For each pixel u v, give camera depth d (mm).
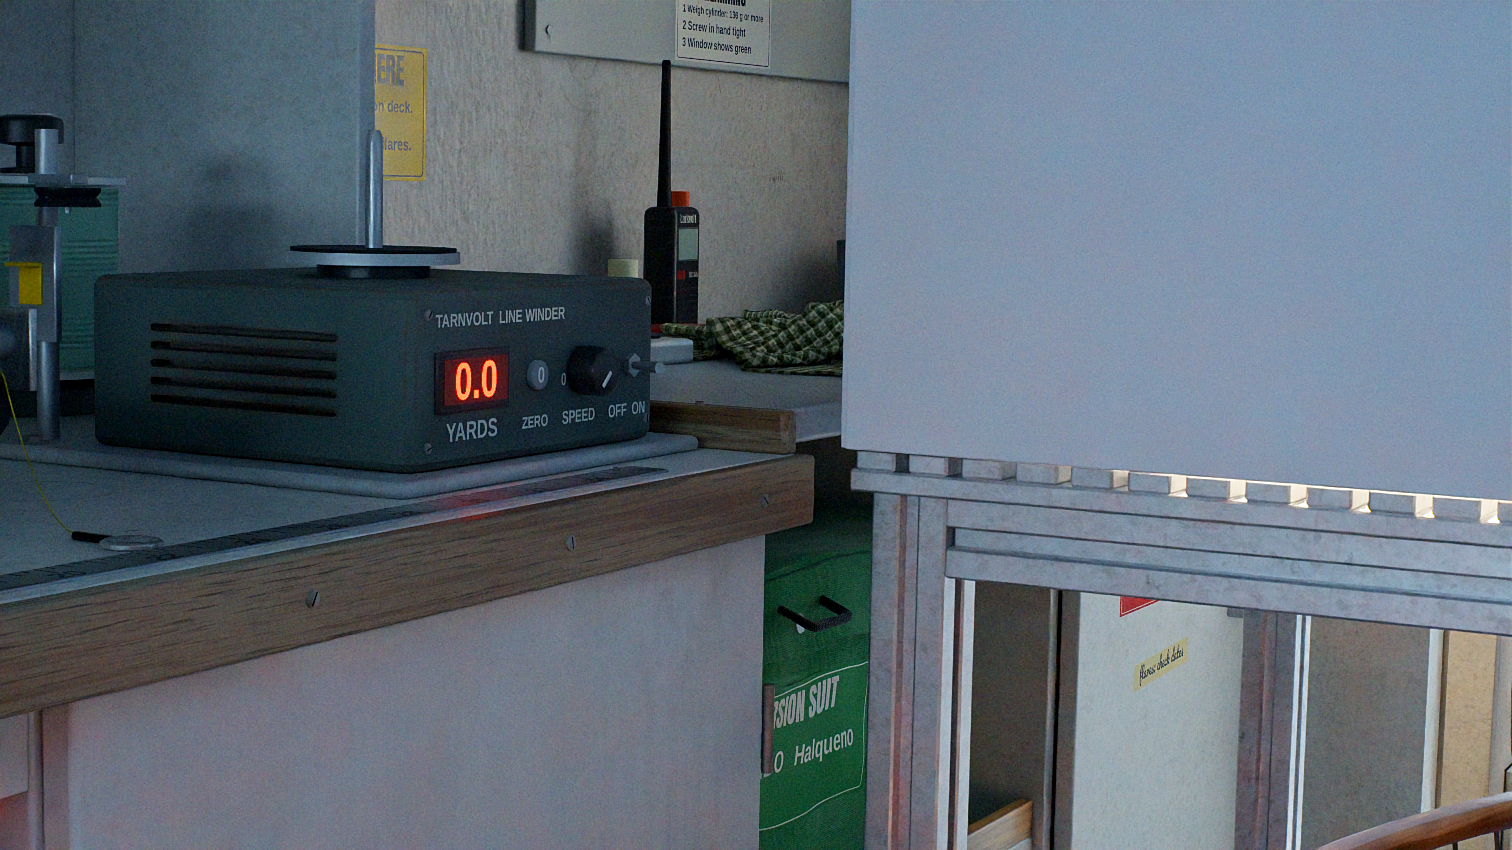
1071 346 1295
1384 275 1211
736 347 1958
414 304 1126
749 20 2424
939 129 1322
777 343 1938
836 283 2661
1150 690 2259
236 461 1173
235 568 911
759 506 1269
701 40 2344
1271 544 1266
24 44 1602
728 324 1990
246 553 941
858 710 1937
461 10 2025
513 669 1120
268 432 1170
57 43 1628
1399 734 2486
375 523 1022
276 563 931
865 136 1344
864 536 1954
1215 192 1250
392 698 1040
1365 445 1222
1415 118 1197
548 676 1146
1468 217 1188
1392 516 1224
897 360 1346
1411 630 2472
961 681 1393
